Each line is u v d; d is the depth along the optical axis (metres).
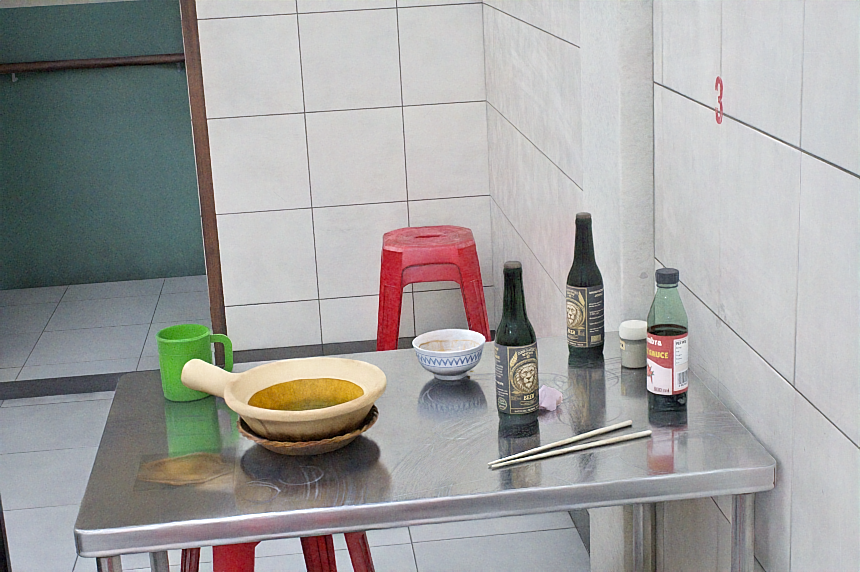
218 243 4.276
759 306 1.802
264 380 1.953
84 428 4.060
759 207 1.772
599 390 2.032
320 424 1.800
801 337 1.655
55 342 4.902
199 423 1.983
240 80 4.147
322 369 1.979
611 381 2.066
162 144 5.545
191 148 5.562
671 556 2.371
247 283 4.320
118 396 2.113
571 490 1.714
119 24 5.401
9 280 5.629
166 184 5.591
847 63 1.455
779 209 1.698
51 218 5.579
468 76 4.218
